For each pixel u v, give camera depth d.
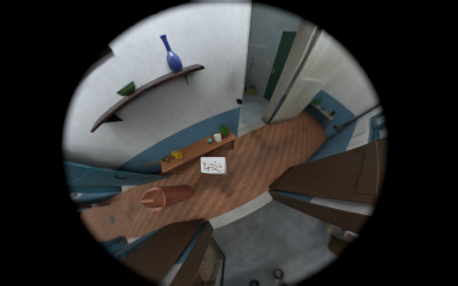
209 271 0.485
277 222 1.034
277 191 1.063
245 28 0.244
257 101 2.381
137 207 1.223
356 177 0.232
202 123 0.971
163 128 0.737
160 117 0.618
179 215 1.193
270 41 0.985
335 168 0.444
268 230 0.990
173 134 0.883
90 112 0.221
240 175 1.473
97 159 0.459
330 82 1.056
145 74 0.296
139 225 1.038
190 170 1.573
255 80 2.244
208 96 0.680
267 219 1.084
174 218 1.163
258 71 1.897
